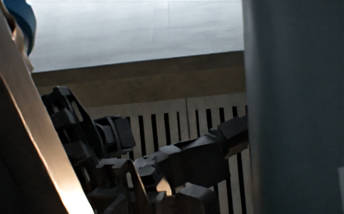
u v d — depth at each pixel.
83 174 1.175
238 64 2.296
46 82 2.361
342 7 0.348
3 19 0.496
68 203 0.598
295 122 0.321
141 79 3.032
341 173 0.300
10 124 0.516
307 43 0.340
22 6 0.726
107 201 1.008
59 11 2.461
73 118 1.175
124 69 2.316
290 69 0.337
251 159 0.344
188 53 2.276
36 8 2.486
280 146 0.318
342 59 0.331
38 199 0.582
